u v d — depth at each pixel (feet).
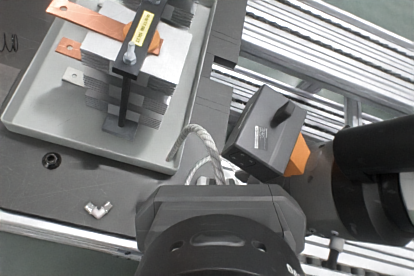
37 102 1.745
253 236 0.414
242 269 0.337
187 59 2.199
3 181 1.550
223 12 2.511
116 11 1.399
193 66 2.192
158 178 1.808
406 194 0.607
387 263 2.222
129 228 1.652
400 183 0.633
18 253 3.487
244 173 1.253
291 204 0.651
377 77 3.005
